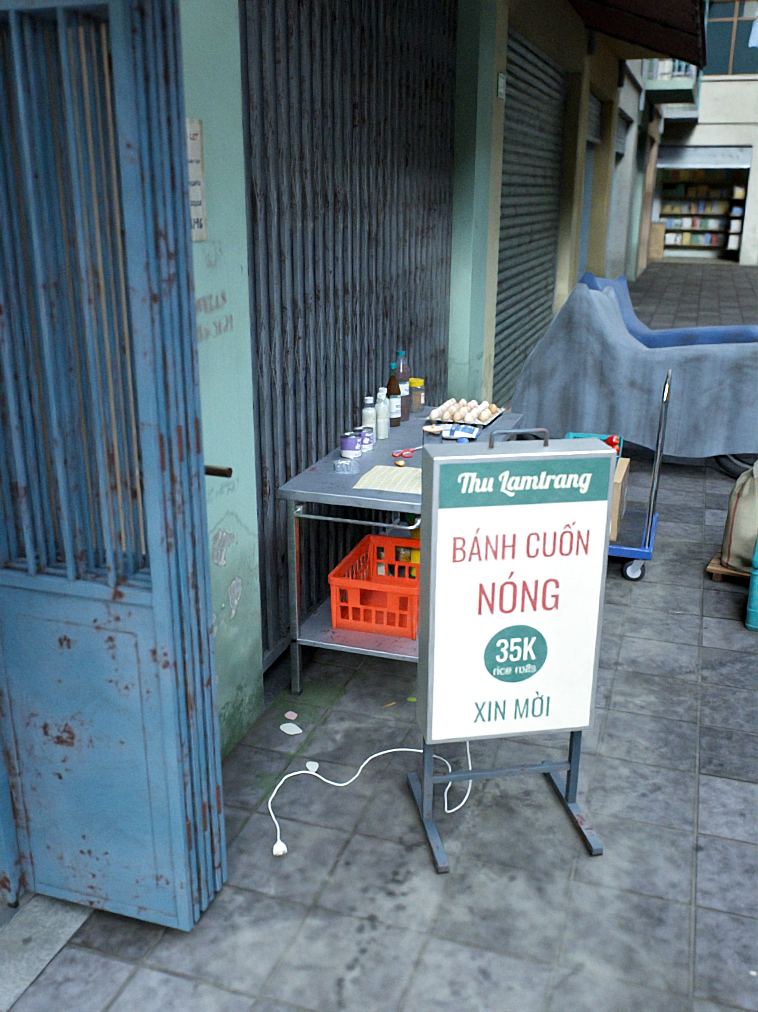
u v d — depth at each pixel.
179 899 2.203
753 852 2.560
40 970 2.158
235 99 2.595
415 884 2.437
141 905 2.256
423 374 5.148
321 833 2.626
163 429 1.880
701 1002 2.088
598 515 2.378
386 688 3.396
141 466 2.052
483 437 3.744
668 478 5.886
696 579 4.359
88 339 1.831
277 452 3.420
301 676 3.341
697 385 5.667
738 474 5.806
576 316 5.836
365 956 2.206
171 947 2.229
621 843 2.594
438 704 2.471
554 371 6.107
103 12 1.698
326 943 2.244
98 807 2.196
